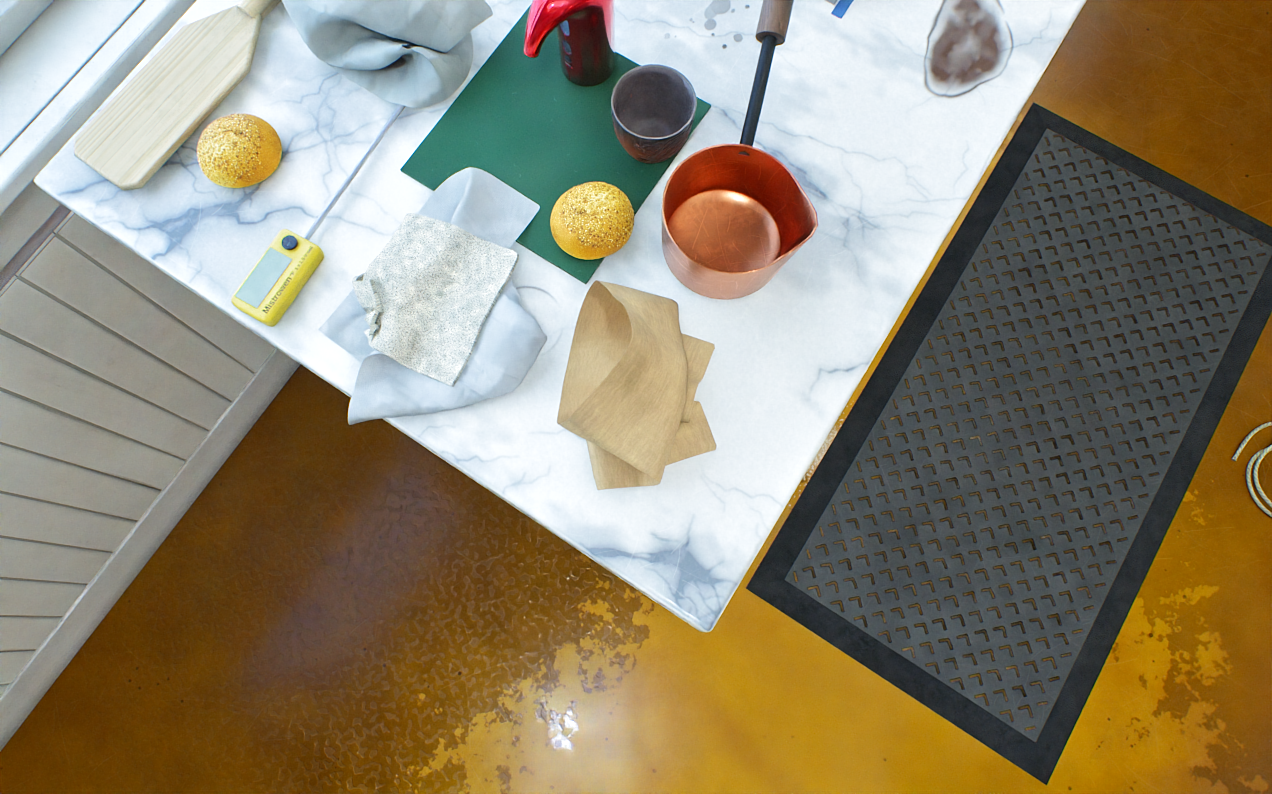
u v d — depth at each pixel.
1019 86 0.803
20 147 0.856
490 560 1.519
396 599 1.502
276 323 0.739
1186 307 1.622
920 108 0.797
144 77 0.794
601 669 1.469
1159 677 1.458
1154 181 1.694
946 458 1.549
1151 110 1.748
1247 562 1.508
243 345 1.419
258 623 1.493
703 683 1.461
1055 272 1.643
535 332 0.707
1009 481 1.537
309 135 0.795
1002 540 1.509
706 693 1.457
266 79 0.811
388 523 1.538
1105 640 1.470
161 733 1.447
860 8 0.827
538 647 1.479
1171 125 1.739
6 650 1.311
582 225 0.726
